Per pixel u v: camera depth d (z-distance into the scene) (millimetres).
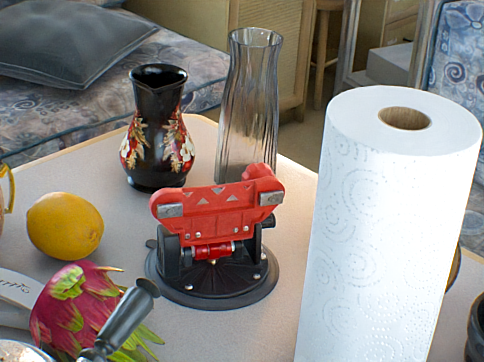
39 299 697
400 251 597
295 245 928
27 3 1948
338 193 602
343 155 587
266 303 831
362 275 614
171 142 973
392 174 568
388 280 610
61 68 1705
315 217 646
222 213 831
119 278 847
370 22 2958
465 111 632
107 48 1810
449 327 814
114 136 1129
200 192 818
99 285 705
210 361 747
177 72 987
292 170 1082
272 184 835
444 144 579
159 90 929
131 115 1776
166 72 994
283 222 969
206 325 793
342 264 620
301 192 1034
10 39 1752
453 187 583
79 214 833
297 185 1049
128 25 1914
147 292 596
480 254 1379
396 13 2976
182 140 986
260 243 863
